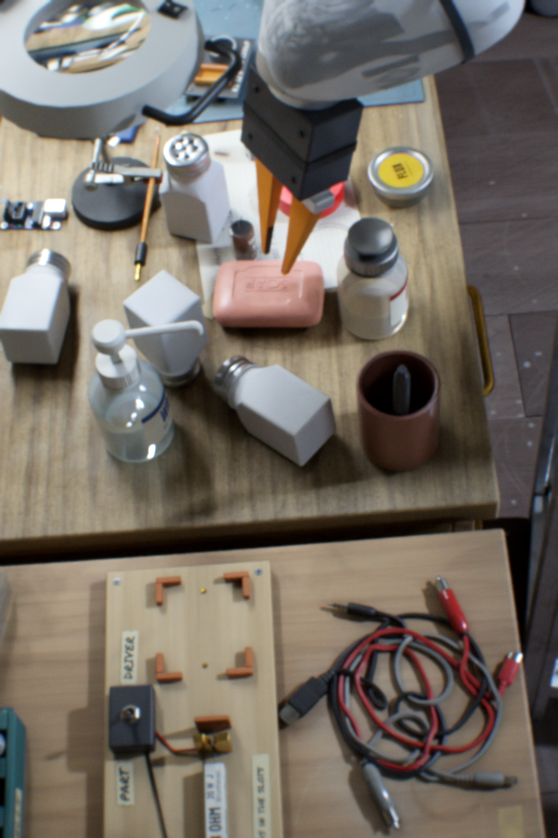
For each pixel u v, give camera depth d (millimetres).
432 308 1167
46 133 889
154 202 1249
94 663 1016
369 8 833
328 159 997
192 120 867
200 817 934
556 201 2257
